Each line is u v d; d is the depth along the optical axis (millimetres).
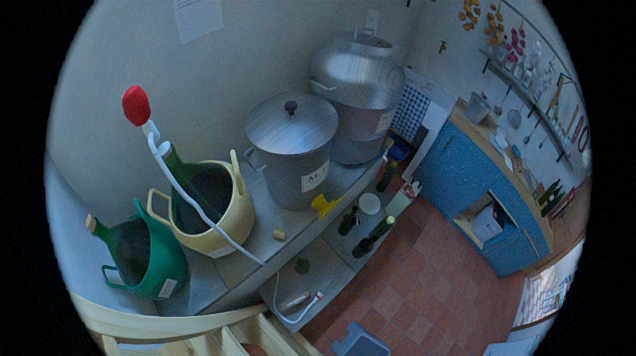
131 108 159
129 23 129
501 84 789
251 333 539
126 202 387
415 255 1263
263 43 524
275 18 480
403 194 873
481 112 853
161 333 107
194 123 518
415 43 1292
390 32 996
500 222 951
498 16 328
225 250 431
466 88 1129
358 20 739
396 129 1476
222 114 592
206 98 501
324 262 883
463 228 1284
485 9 503
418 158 1444
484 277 1031
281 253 675
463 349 625
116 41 124
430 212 1502
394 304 1036
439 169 1254
